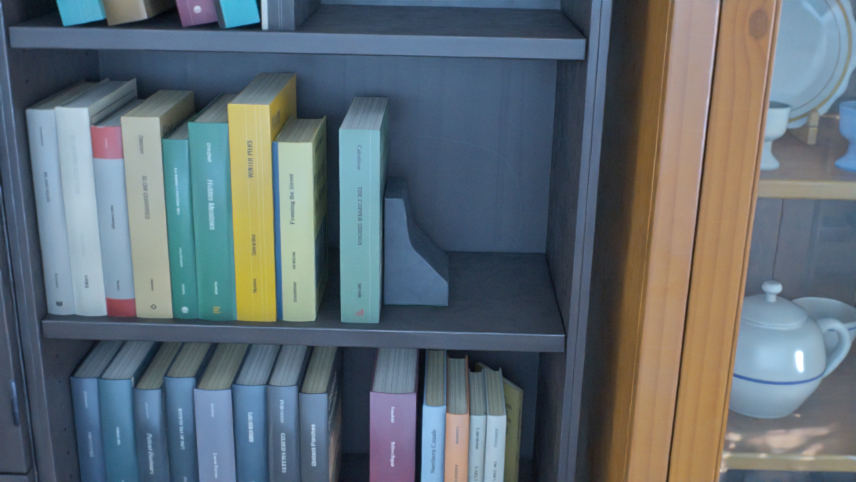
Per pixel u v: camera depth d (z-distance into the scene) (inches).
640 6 40.74
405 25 41.99
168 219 42.81
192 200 42.46
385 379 47.76
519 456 57.27
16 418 43.91
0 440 44.49
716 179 36.66
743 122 35.95
